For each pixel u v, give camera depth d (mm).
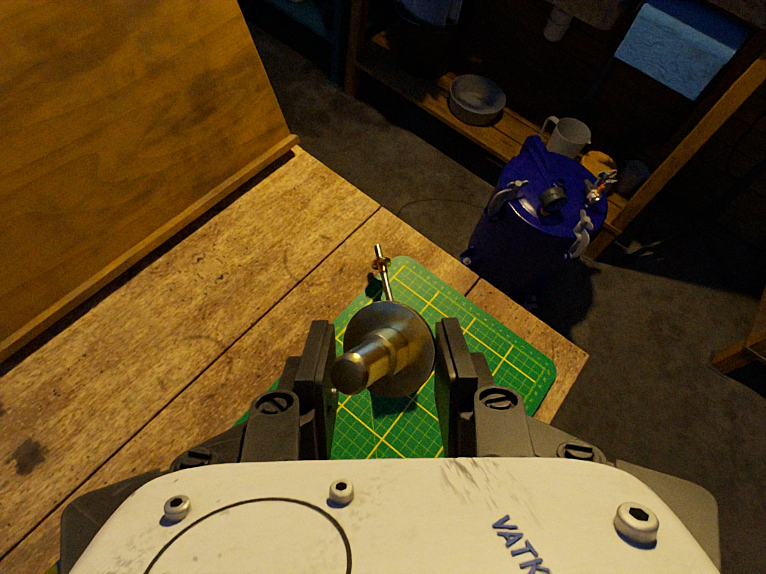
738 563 1302
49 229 454
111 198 487
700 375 1573
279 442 108
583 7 1264
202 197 560
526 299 1537
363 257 571
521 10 1863
